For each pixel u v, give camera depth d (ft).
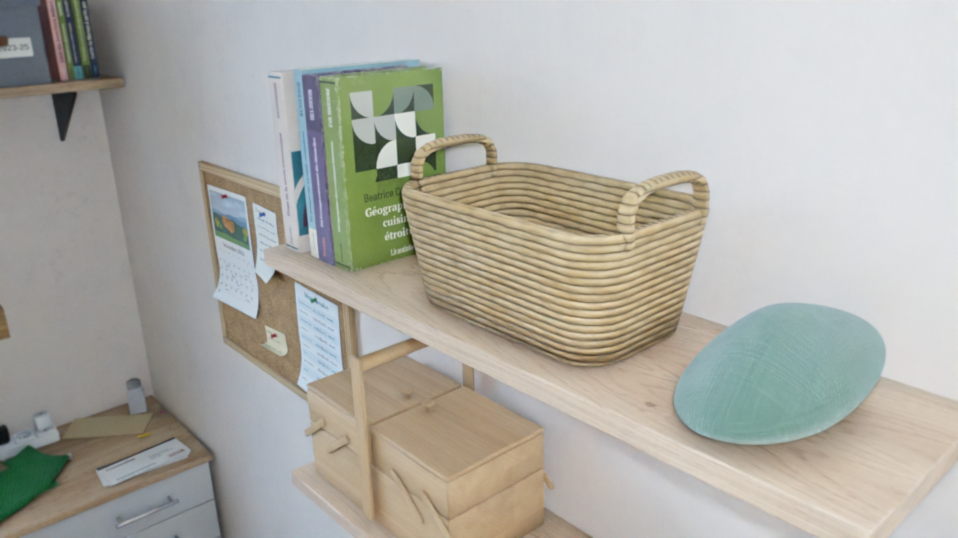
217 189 5.214
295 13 3.987
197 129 5.317
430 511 2.930
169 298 6.662
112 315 7.332
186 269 6.158
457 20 3.075
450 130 3.271
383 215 3.048
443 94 3.249
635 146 2.569
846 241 2.109
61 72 5.943
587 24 2.597
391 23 3.401
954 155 1.857
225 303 5.612
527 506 3.176
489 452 2.969
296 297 4.690
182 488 6.619
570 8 2.635
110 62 6.377
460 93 3.167
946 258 1.926
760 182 2.261
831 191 2.108
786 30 2.095
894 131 1.948
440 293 2.567
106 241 7.136
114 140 6.786
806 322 1.857
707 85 2.315
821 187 2.126
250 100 4.606
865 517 1.552
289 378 5.069
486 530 3.034
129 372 7.571
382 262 3.099
